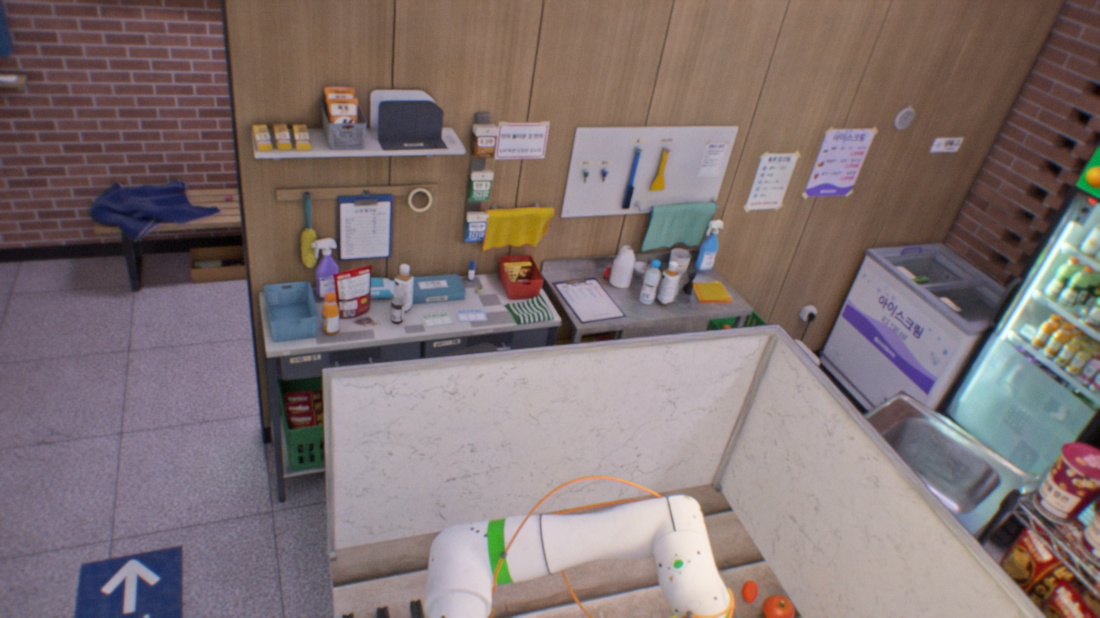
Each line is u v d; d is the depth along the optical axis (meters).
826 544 2.117
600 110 3.144
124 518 3.121
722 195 3.654
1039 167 3.902
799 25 3.242
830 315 4.507
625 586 2.241
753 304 4.202
